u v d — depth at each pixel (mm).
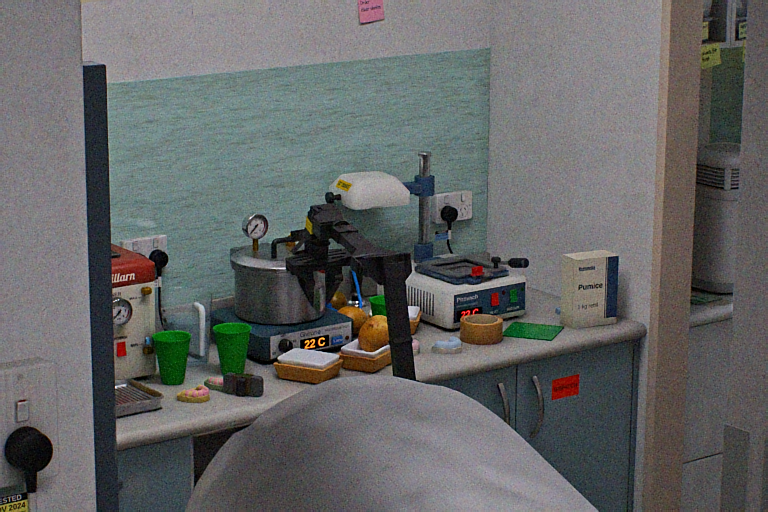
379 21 4785
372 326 4286
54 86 1806
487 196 5099
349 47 4747
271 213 4698
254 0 4556
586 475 4674
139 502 3924
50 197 1827
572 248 4851
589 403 4632
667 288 4625
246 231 4397
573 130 4788
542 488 473
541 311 4775
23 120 1794
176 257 4562
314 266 4194
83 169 1842
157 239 4489
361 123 4806
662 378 4676
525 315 4738
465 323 4490
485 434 511
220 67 4538
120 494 3893
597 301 4631
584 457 4658
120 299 4093
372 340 4283
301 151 4715
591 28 4684
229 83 4555
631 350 4682
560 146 4835
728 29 5079
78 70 1818
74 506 1909
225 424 3987
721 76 5530
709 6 5072
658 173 4558
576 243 4836
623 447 4732
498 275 4669
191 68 4492
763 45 2490
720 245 4908
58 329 1859
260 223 4422
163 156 4487
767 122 2502
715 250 4917
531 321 4685
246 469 522
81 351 1879
